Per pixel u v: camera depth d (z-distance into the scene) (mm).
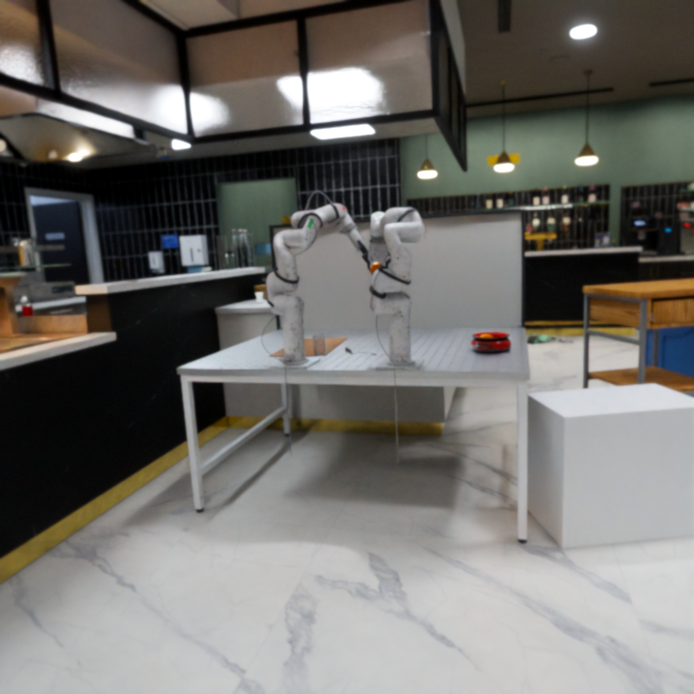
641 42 5926
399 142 6014
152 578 2261
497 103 8085
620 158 8624
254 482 3155
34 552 2445
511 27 5317
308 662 1754
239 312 3931
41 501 2478
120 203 7022
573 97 8115
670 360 3986
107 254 7202
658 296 2763
